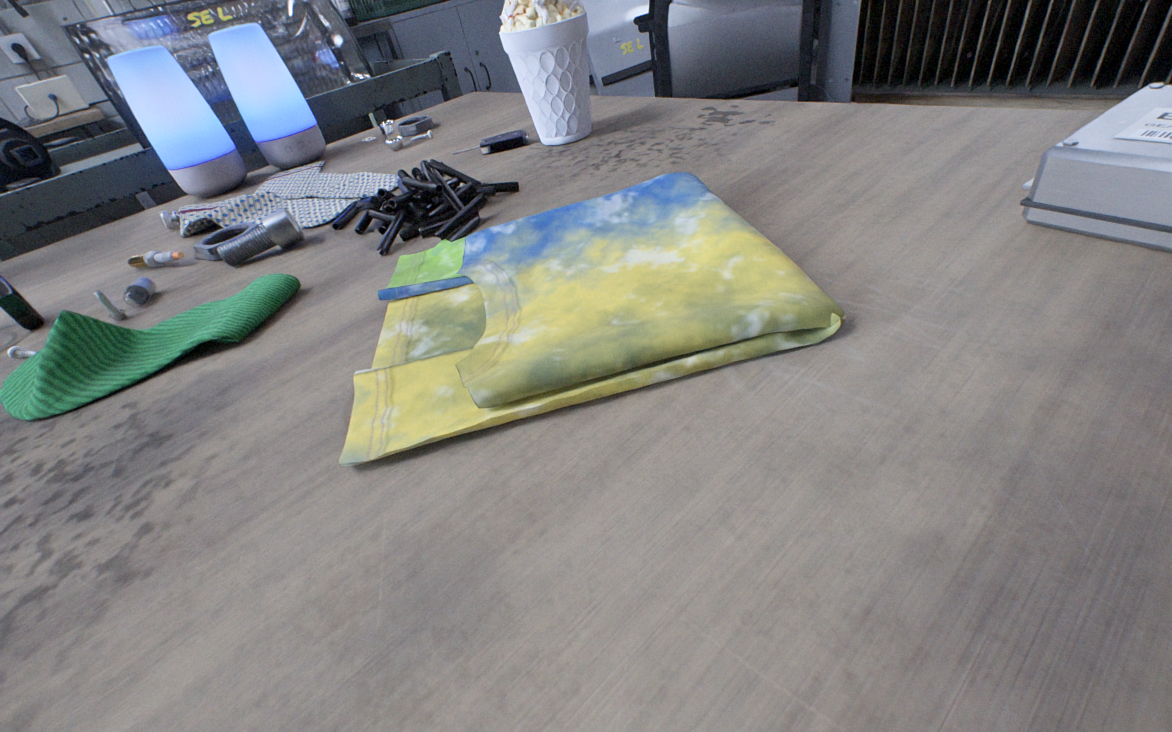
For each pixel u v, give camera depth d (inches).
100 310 17.20
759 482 7.16
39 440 11.60
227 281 17.03
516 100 31.32
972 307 9.10
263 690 6.22
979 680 4.97
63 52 79.93
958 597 5.56
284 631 6.78
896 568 5.92
